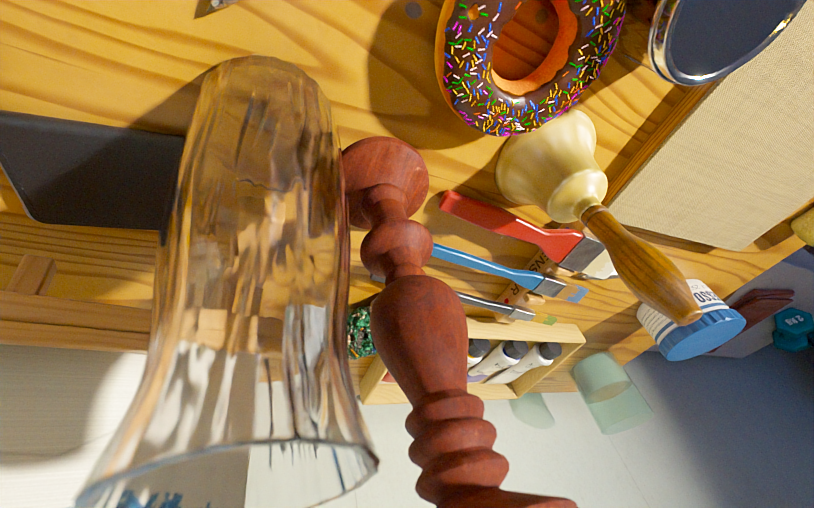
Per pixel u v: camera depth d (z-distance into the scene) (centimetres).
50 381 19.0
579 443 66.4
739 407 101.2
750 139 29.6
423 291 17.1
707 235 38.5
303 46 19.6
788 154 32.0
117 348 19.2
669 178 30.9
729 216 36.9
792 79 26.2
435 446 13.4
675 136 27.7
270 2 18.0
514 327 44.7
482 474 12.7
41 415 18.3
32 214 21.9
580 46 20.1
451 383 15.3
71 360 19.8
